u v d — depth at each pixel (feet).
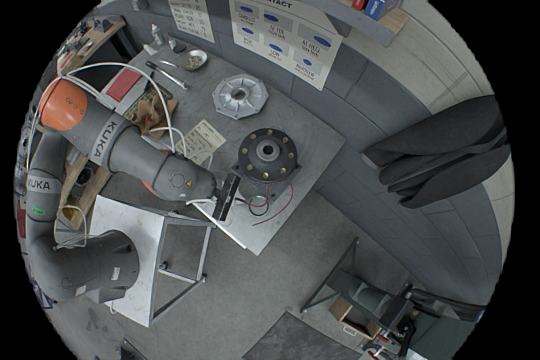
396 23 0.647
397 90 1.397
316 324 4.581
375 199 3.286
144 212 2.156
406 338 1.289
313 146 2.446
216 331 4.529
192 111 2.532
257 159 1.900
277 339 4.488
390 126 1.811
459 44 0.482
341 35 1.265
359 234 5.021
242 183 2.355
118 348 4.164
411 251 3.720
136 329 4.425
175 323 4.536
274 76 2.463
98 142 1.112
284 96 2.577
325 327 4.559
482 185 1.175
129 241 2.042
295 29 1.554
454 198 1.702
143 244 2.088
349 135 2.460
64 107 0.797
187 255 4.901
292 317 4.611
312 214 5.115
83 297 4.488
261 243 2.233
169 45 2.815
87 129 1.023
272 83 2.631
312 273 4.843
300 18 1.394
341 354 4.355
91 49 2.866
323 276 4.827
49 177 0.868
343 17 0.669
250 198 2.266
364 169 2.832
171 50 2.783
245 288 4.767
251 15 1.664
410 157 1.660
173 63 2.715
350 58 1.480
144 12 2.466
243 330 4.549
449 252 2.474
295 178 2.370
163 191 1.405
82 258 1.209
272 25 1.662
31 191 0.701
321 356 4.361
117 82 2.656
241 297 4.722
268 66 2.350
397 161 1.885
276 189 2.305
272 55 2.105
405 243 3.672
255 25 1.786
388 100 1.568
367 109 1.871
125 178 5.262
